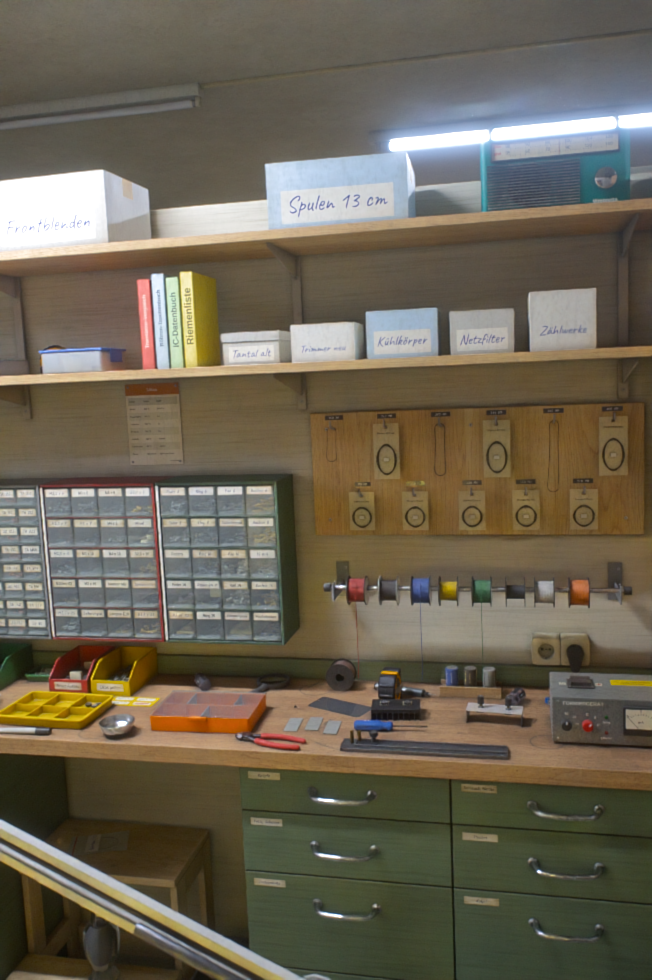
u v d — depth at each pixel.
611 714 1.719
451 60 2.856
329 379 2.099
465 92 3.189
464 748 1.732
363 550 2.139
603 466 1.948
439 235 1.848
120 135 3.548
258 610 2.061
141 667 2.182
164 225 2.136
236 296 2.121
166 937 0.636
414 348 1.803
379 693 1.973
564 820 1.641
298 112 3.343
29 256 1.922
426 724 1.878
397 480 2.075
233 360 1.890
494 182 1.783
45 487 2.152
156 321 1.916
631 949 1.693
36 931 2.192
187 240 1.840
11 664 2.253
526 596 2.068
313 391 2.112
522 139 1.756
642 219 1.755
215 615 2.085
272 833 1.825
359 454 2.086
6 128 3.148
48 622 2.183
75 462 2.273
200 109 3.255
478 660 2.114
